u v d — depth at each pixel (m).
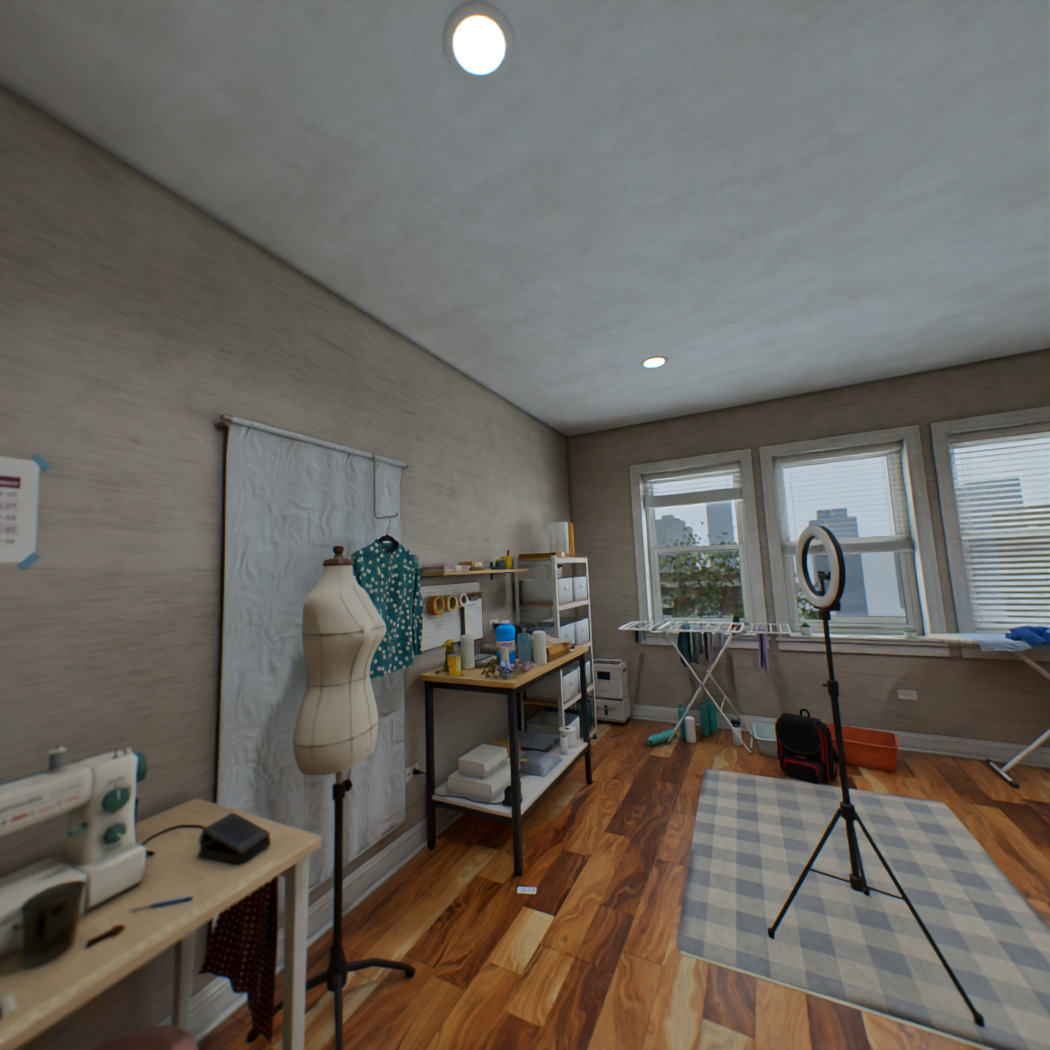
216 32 1.226
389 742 2.375
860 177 1.768
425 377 2.917
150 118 1.440
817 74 1.391
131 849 1.133
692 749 3.686
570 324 2.707
